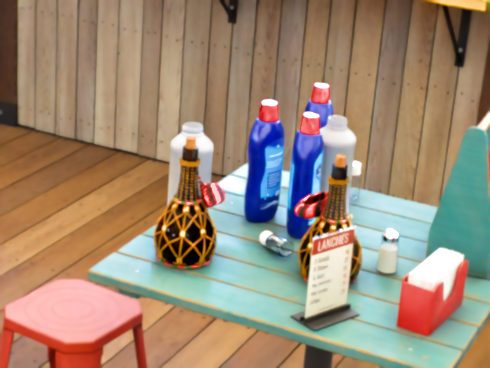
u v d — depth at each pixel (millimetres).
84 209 4389
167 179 4717
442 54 4234
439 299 2131
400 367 2047
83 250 4071
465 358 3579
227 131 4707
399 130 4392
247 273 2312
